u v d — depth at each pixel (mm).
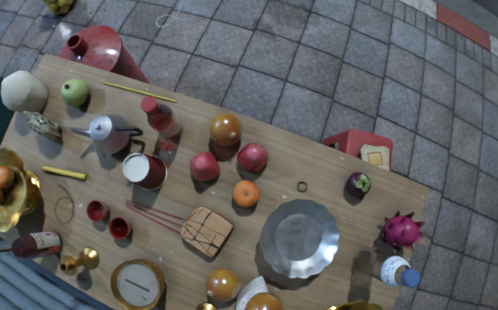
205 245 558
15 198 540
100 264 575
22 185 546
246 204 566
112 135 556
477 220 1323
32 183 592
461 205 1346
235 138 579
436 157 1394
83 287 562
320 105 1438
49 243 524
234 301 566
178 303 563
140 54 1489
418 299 1241
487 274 1260
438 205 1342
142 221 597
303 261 540
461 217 1328
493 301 1222
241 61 1482
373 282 574
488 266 1267
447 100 1467
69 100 592
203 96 1440
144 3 1566
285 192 614
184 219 597
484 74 1519
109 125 545
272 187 616
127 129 558
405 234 505
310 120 1421
